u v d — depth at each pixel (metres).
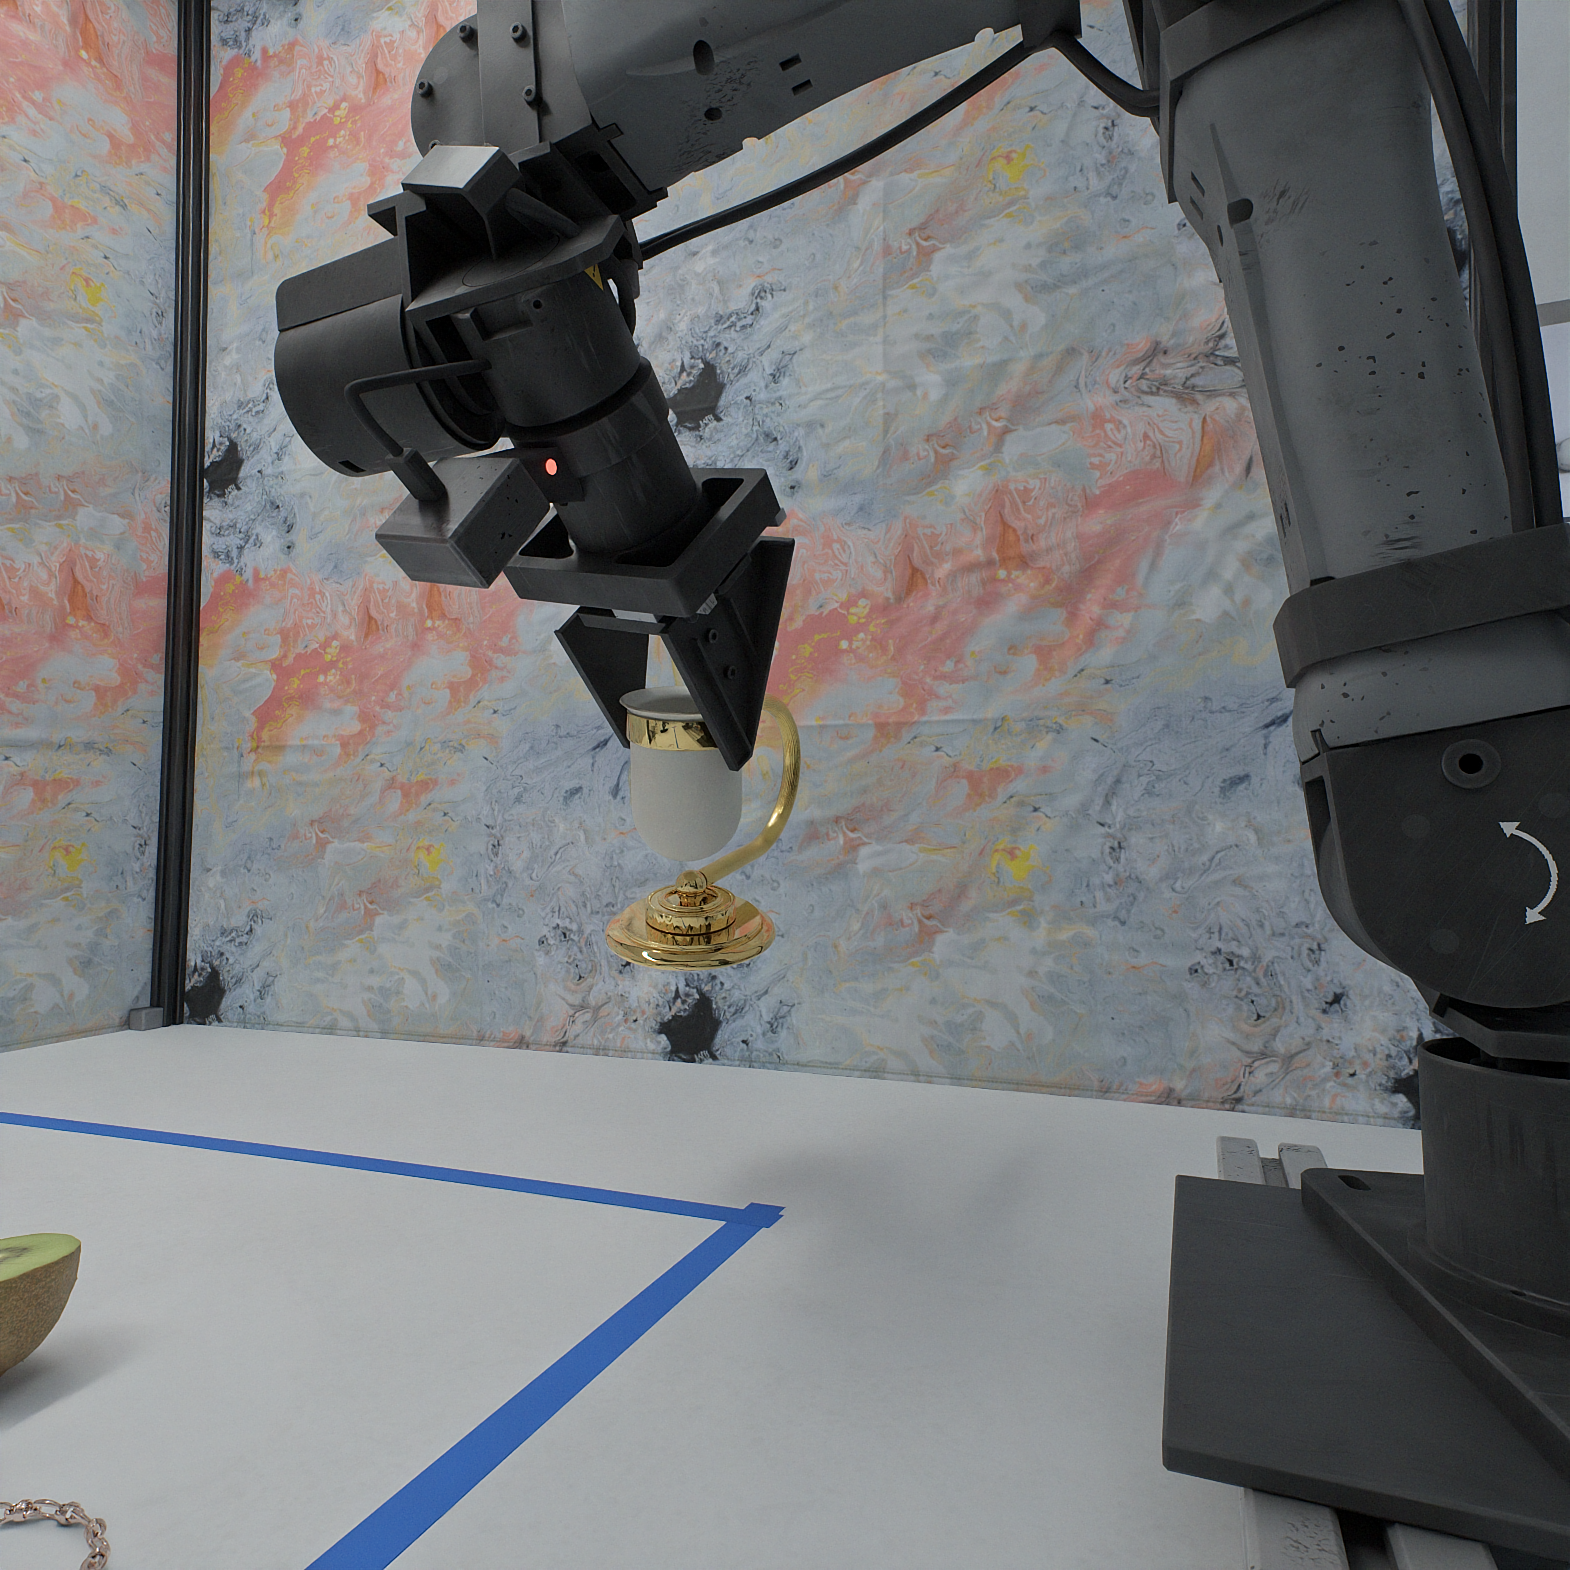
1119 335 0.730
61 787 0.913
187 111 1.032
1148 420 0.719
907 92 0.795
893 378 0.785
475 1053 0.848
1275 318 0.292
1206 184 0.309
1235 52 0.291
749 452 0.824
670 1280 0.410
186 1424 0.315
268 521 0.995
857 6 0.345
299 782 0.964
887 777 0.768
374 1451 0.299
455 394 0.396
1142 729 0.708
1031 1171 0.548
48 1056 0.850
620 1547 0.259
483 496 0.359
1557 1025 0.269
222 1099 0.702
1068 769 0.724
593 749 0.857
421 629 0.926
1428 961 0.265
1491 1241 0.263
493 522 0.362
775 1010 0.788
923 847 0.756
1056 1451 0.299
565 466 0.396
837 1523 0.268
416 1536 0.263
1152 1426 0.313
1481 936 0.261
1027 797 0.732
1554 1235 0.253
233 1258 0.436
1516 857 0.260
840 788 0.781
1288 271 0.288
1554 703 0.258
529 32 0.377
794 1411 0.318
